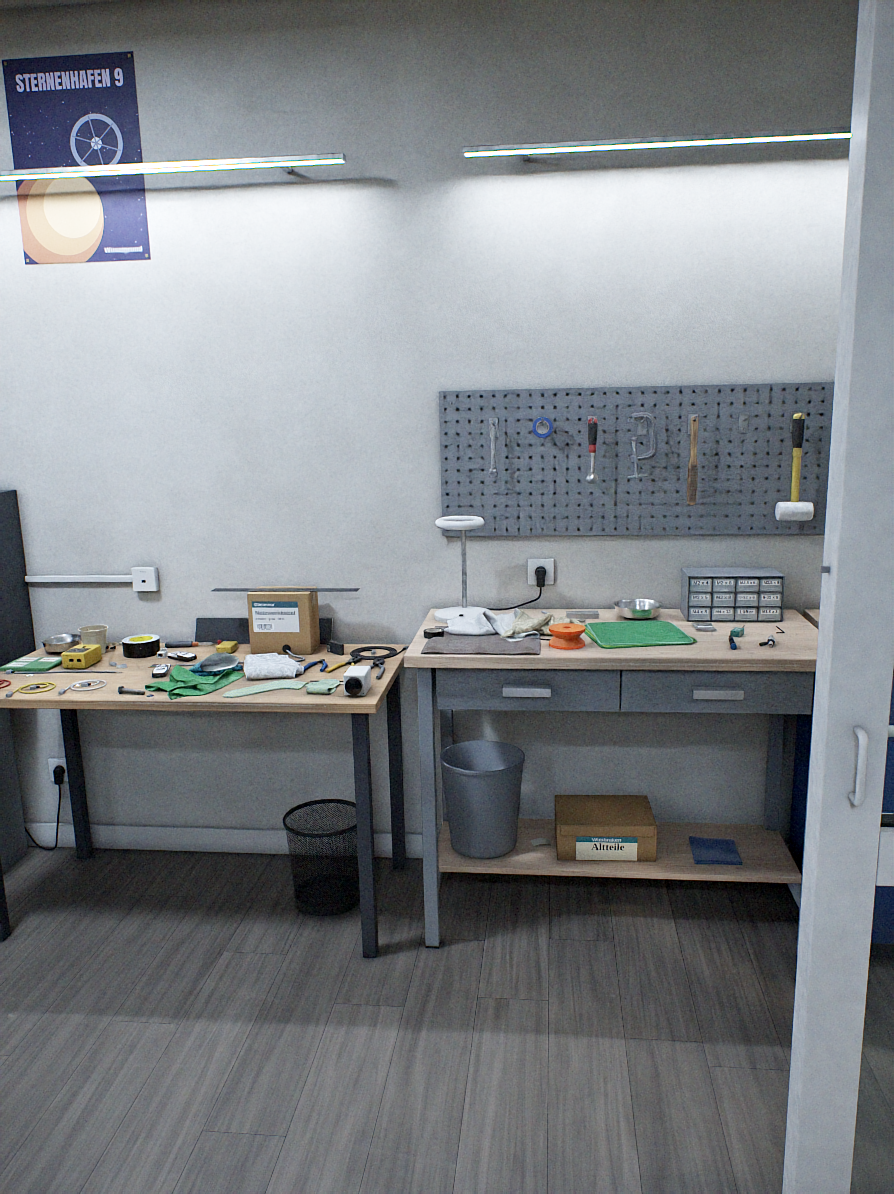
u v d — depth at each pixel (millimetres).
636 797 3010
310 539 3066
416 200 2804
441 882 3095
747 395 2808
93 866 3255
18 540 3147
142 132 2846
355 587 3085
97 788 3349
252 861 3265
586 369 2858
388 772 3216
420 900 2986
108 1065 2267
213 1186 1909
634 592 2990
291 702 2507
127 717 3276
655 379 2842
